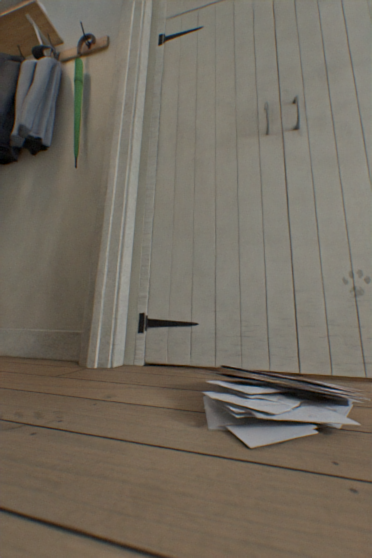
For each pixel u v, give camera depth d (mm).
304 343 749
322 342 737
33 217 1183
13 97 1240
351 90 890
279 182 887
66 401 462
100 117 1212
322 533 178
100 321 845
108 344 825
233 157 961
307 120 911
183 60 1150
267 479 240
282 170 894
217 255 889
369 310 722
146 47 1175
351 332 722
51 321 1019
